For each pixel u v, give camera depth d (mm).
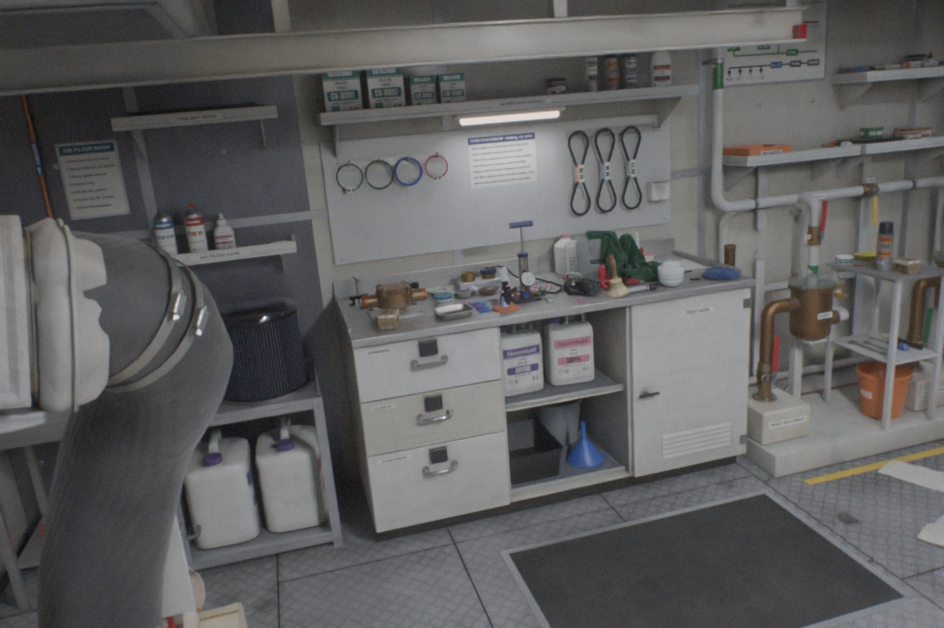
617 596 2348
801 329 3085
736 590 2328
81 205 2679
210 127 2744
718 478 3020
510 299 2658
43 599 1318
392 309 2594
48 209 2638
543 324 3065
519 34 1971
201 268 2858
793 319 3112
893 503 2733
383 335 2478
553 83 2896
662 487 2987
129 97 2644
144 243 1079
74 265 930
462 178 3036
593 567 2506
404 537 2782
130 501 1268
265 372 2608
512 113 2859
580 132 3049
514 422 3198
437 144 2974
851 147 3237
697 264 3121
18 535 2811
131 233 2756
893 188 3471
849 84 3369
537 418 3253
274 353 2614
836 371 3779
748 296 2858
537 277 3137
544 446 3126
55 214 2674
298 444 2792
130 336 1009
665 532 2673
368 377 2522
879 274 3002
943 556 2404
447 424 2645
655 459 2927
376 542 2762
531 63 3009
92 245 999
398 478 2645
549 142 3098
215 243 2776
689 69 3200
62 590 1290
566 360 2911
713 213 3405
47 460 2876
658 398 2861
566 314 2638
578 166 3112
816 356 3770
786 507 2765
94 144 2642
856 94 3337
